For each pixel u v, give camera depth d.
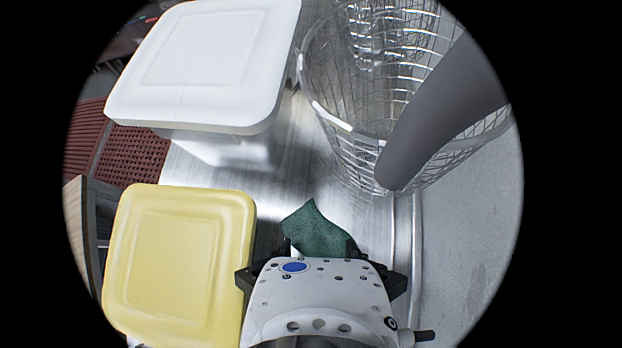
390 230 0.305
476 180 0.162
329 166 0.345
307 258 0.185
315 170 0.345
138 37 1.249
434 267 0.210
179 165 0.372
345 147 0.353
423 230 0.247
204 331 0.193
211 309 0.199
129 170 1.418
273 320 0.094
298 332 0.090
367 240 0.304
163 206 0.239
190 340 0.191
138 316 0.201
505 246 0.118
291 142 0.365
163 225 0.231
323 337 0.068
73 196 0.353
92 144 1.547
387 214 0.313
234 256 0.213
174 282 0.210
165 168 0.373
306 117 0.379
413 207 0.255
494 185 0.139
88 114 1.679
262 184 0.346
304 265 0.166
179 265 0.216
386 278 0.178
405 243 0.261
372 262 0.200
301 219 0.296
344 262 0.173
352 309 0.108
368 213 0.316
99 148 1.535
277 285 0.137
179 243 0.223
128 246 0.227
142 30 1.191
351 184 0.332
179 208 0.236
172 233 0.228
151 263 0.219
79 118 1.693
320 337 0.068
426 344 0.189
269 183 0.345
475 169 0.164
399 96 0.334
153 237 0.228
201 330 0.193
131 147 1.481
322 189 0.334
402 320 0.230
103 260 1.154
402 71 0.324
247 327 0.102
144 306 0.204
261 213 0.331
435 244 0.216
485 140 0.074
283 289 0.131
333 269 0.158
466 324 0.138
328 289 0.128
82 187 0.361
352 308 0.109
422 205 0.258
